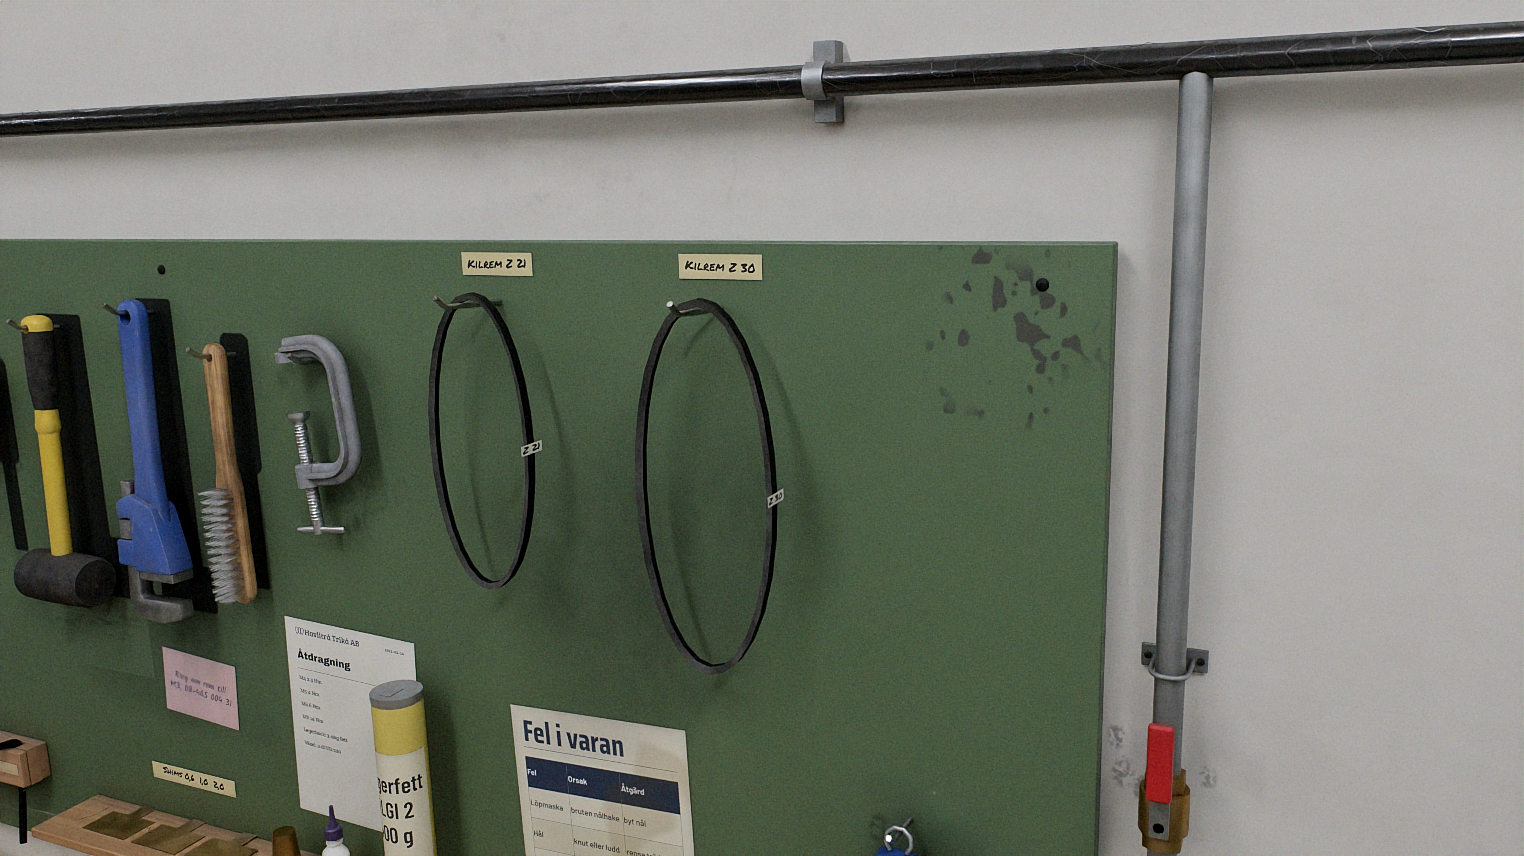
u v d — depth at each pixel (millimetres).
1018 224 906
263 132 1191
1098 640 917
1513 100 764
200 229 1251
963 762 983
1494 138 772
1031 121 888
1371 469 839
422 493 1164
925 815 1007
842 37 934
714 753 1082
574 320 1054
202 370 1254
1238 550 886
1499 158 773
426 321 1121
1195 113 805
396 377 1149
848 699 1016
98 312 1302
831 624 1008
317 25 1138
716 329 999
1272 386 855
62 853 1564
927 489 950
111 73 1260
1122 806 961
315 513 1188
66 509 1342
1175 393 846
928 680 982
